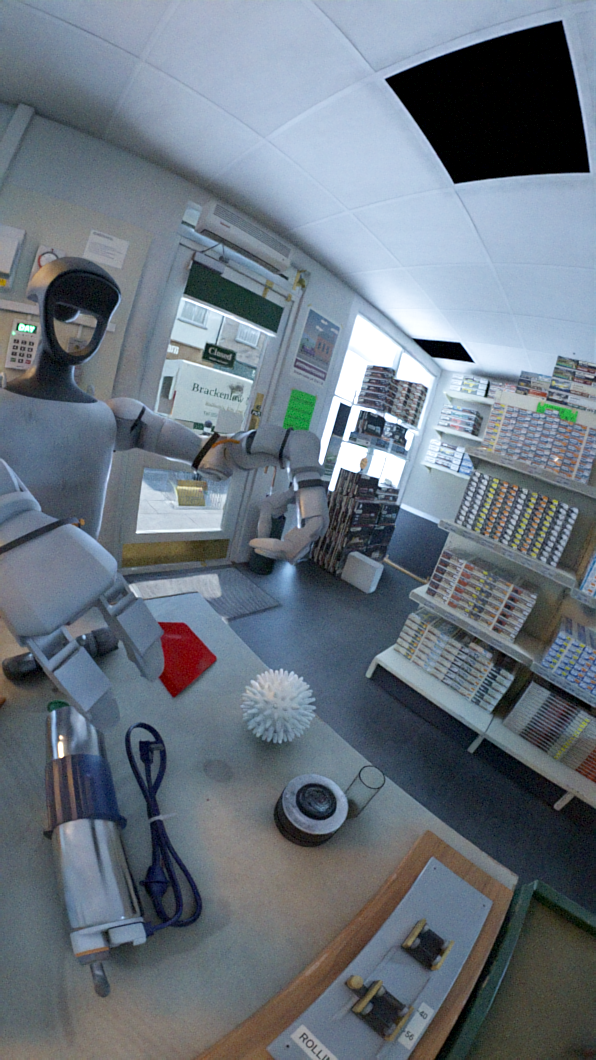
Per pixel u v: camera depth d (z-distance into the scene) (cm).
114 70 47.9
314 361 235.0
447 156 76.9
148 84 57.0
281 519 254.7
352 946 11.9
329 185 113.9
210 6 29.1
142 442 52.2
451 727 131.9
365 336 264.8
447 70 41.7
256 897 15.5
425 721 141.8
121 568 198.9
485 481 136.7
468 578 139.7
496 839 81.0
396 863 19.6
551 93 35.6
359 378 280.5
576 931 11.3
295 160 99.9
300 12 31.4
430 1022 6.7
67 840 12.4
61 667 15.8
